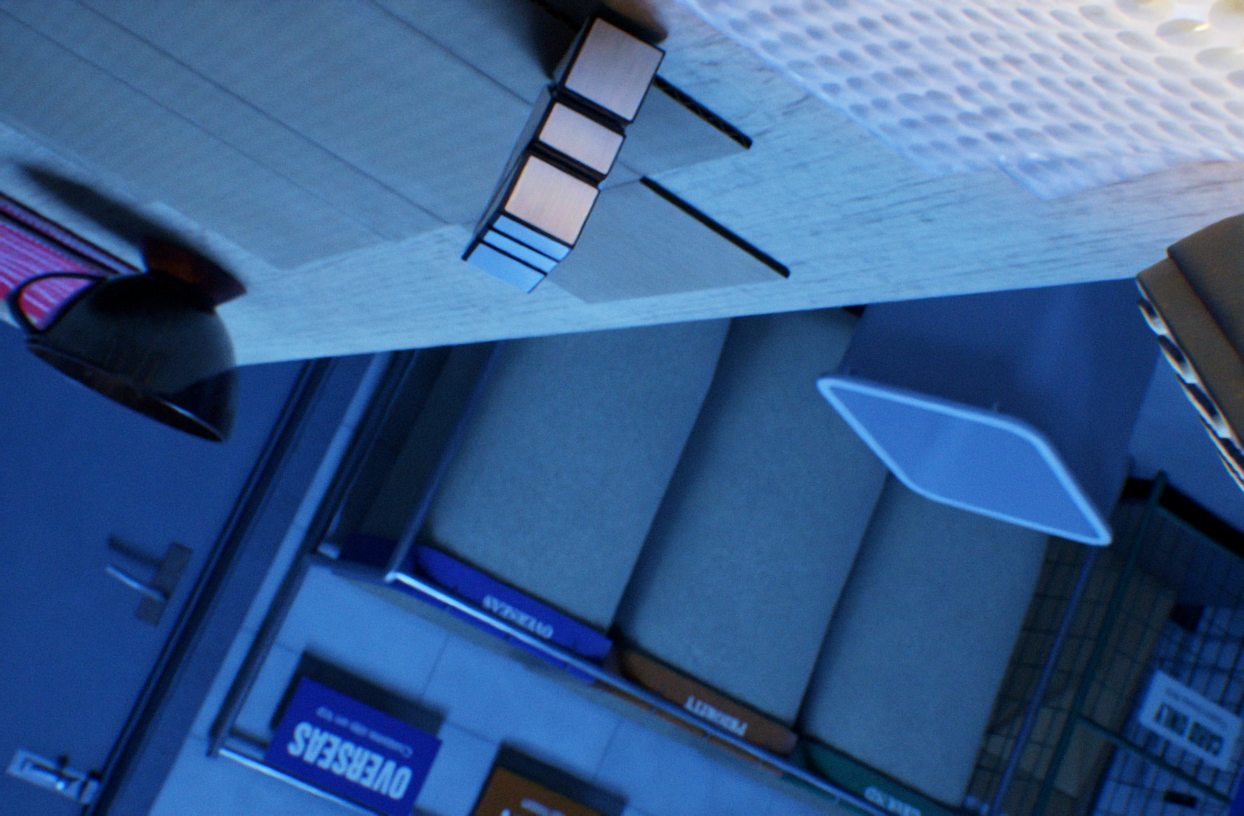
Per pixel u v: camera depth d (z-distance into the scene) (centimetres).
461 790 336.6
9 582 308.7
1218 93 35.0
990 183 44.2
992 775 353.4
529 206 42.7
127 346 88.8
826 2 37.3
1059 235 45.3
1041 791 339.2
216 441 96.4
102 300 90.2
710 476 314.0
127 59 64.1
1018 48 34.9
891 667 328.0
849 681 326.2
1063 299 204.0
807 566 319.1
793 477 318.2
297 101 60.3
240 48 57.6
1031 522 233.4
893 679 328.1
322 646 324.0
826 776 320.4
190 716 311.8
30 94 74.3
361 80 55.6
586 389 298.8
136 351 88.8
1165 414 324.0
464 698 337.0
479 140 56.2
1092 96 35.6
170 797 310.8
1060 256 46.5
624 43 43.8
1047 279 48.3
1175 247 14.7
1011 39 35.7
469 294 76.2
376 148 61.5
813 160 47.5
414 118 56.9
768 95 44.8
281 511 319.7
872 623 329.3
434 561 285.7
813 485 320.2
